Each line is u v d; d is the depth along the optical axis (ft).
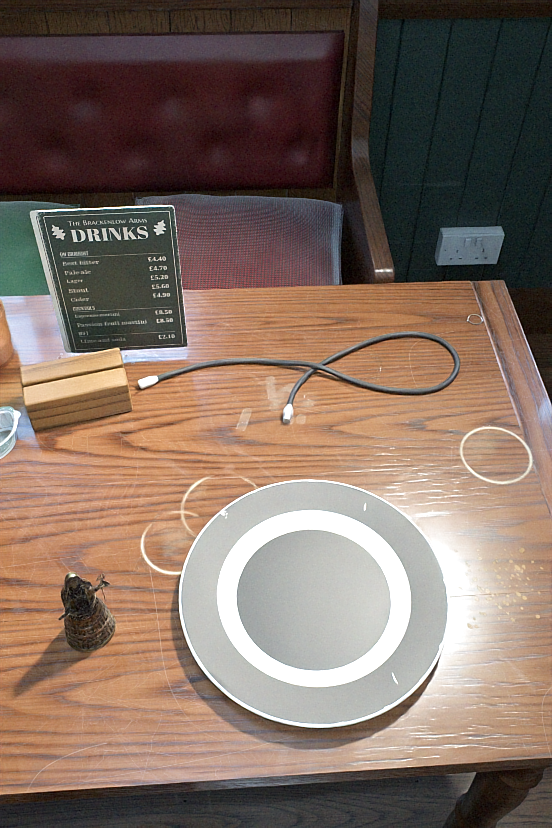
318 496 2.847
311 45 4.631
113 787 2.272
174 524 2.836
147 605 2.633
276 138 5.049
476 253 6.171
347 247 5.114
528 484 2.967
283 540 2.769
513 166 5.720
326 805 4.492
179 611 2.550
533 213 6.047
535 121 5.455
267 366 3.340
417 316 3.549
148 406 3.190
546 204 5.990
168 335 3.294
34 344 3.406
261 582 2.664
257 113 4.924
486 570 2.731
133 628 2.580
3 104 4.817
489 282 3.705
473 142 5.553
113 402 3.098
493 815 3.358
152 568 2.721
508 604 2.650
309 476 2.978
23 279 4.523
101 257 2.976
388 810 4.479
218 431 3.112
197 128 4.968
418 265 6.375
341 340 3.445
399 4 4.741
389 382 3.290
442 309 3.581
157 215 2.864
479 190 5.860
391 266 4.205
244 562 2.712
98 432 3.101
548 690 2.466
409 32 4.938
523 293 6.621
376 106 5.304
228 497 2.913
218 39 4.606
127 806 4.475
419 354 3.397
